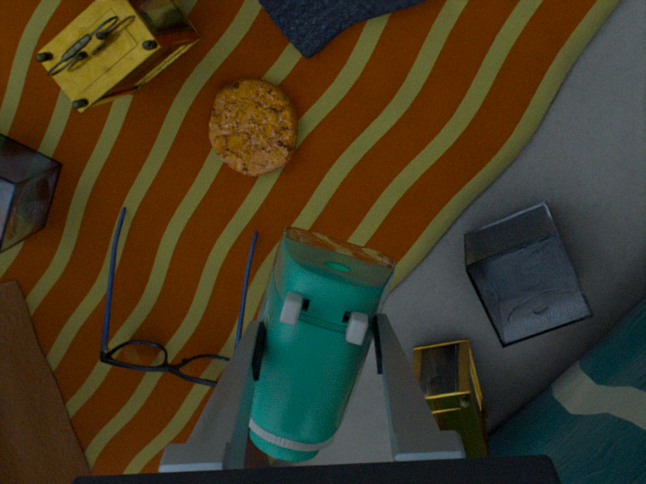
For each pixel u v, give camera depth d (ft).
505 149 1.885
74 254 2.277
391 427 0.705
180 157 2.082
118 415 2.479
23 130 2.154
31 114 2.129
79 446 2.545
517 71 1.809
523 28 1.771
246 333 0.905
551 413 1.965
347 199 2.026
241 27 1.911
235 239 2.143
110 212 2.195
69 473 2.476
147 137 2.081
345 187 2.014
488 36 1.795
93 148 2.128
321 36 1.836
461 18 1.792
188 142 2.060
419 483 0.575
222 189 2.092
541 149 1.879
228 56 1.946
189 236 2.170
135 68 1.685
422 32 1.823
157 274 2.242
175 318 2.287
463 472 0.583
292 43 1.854
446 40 1.818
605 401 1.971
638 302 1.974
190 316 2.273
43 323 2.401
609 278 1.966
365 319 0.838
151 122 2.061
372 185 1.996
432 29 1.816
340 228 2.062
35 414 2.343
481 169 1.917
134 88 1.998
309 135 1.981
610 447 2.128
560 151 1.871
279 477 0.593
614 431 2.096
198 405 2.394
